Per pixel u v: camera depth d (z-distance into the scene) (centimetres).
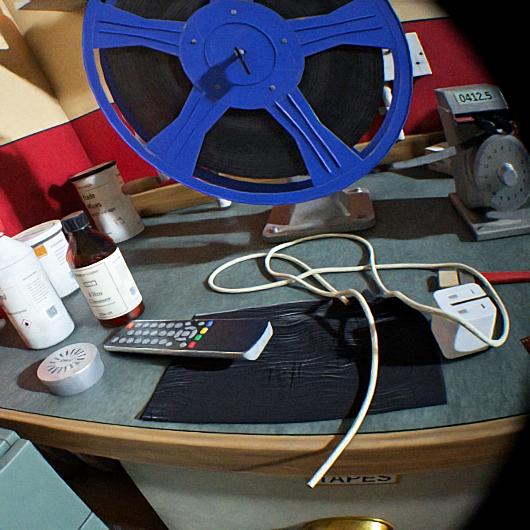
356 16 26.4
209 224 72.6
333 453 20.7
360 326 30.6
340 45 29.7
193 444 28.5
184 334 39.0
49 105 88.3
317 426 24.1
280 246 50.7
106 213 82.5
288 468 24.8
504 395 15.4
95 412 37.1
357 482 24.6
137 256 72.6
